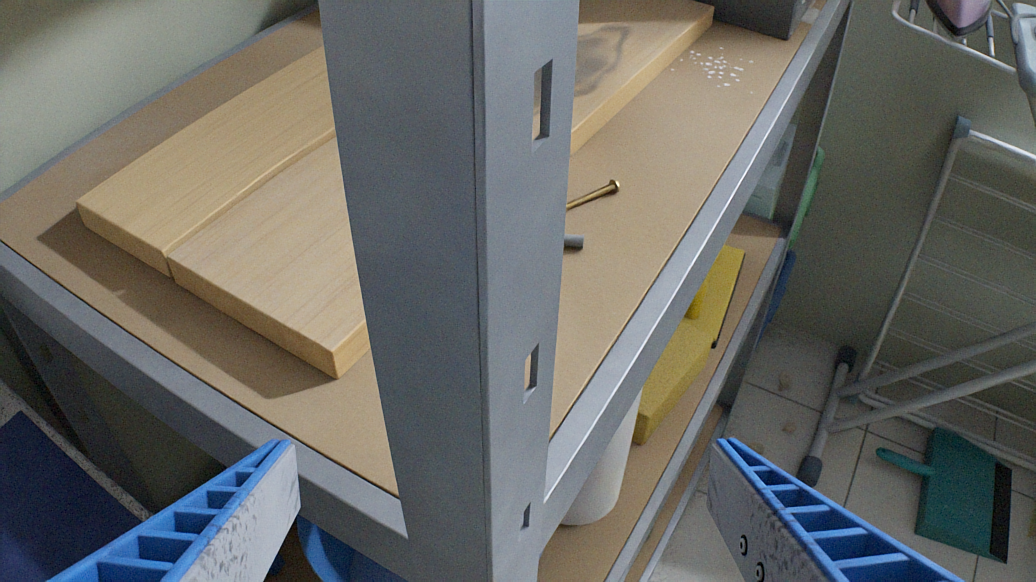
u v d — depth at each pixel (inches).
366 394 11.85
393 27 4.61
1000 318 52.74
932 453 52.54
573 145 16.76
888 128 49.59
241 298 12.41
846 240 56.97
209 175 15.13
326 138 16.40
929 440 54.77
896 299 52.75
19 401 14.80
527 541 9.97
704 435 49.93
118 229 13.93
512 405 7.24
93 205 14.41
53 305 13.24
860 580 3.50
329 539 24.17
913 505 51.19
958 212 50.06
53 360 19.43
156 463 26.13
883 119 49.41
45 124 17.53
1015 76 41.87
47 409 20.65
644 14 21.53
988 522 49.32
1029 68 29.58
